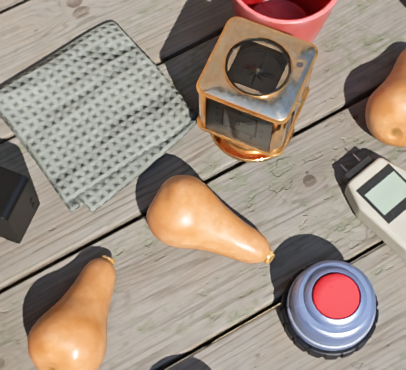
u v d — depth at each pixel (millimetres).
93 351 743
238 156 867
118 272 826
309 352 787
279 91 772
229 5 941
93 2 942
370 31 928
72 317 747
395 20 933
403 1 942
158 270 827
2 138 883
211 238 794
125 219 848
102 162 856
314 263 813
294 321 781
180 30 928
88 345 740
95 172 852
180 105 874
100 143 865
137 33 927
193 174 865
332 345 773
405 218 818
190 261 831
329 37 925
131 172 856
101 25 919
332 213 849
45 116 876
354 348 782
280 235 841
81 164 856
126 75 894
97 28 917
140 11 937
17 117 874
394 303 815
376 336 803
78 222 845
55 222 845
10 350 798
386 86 838
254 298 817
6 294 818
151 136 867
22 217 807
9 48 920
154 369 793
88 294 772
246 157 866
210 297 817
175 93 880
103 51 904
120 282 823
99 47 906
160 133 868
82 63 899
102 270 795
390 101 825
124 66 898
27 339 802
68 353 735
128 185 860
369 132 883
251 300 816
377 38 925
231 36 796
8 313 811
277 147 815
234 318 809
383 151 875
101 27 916
